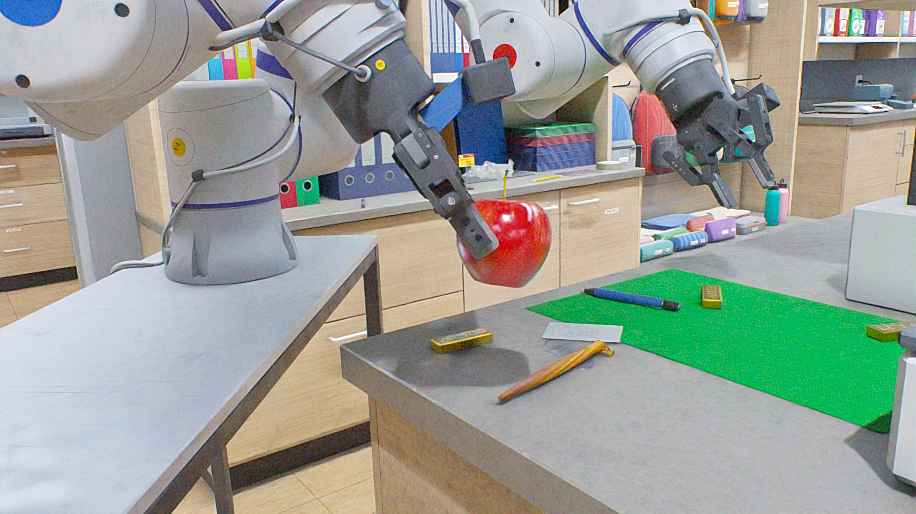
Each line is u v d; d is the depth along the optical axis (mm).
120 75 357
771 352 725
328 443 2346
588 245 2808
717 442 556
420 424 672
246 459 2142
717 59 3800
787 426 577
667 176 3730
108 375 728
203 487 2200
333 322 2209
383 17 510
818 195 4037
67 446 586
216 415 638
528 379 652
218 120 1009
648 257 3082
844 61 4617
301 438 2216
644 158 3407
